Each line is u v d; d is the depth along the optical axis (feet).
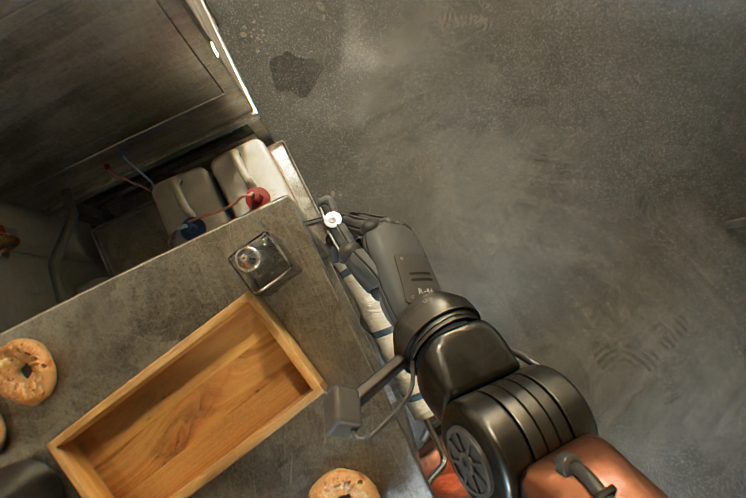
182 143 4.044
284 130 5.419
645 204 5.338
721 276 5.257
